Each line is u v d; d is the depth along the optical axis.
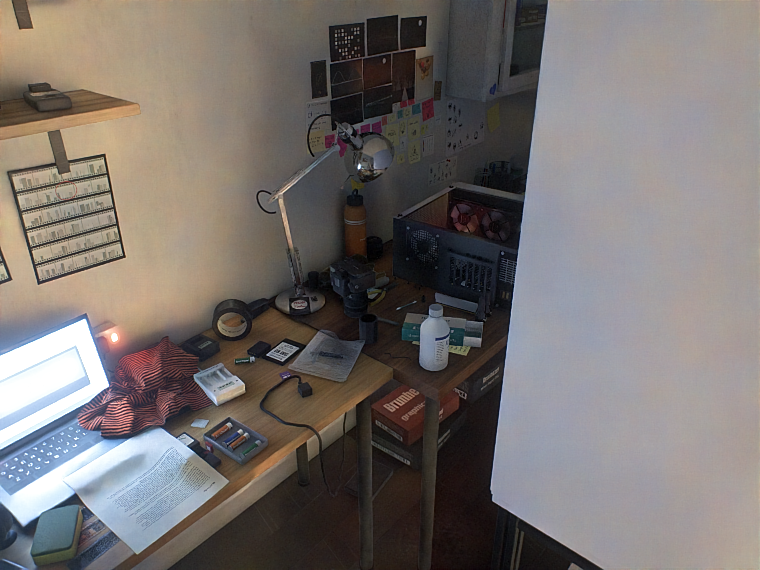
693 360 0.757
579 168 0.765
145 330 1.544
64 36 1.189
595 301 0.819
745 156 0.638
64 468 1.201
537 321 0.896
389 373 1.507
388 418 2.249
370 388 1.461
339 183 1.927
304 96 1.704
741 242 0.671
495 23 2.002
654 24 0.650
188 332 1.651
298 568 1.859
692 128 0.662
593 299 0.820
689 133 0.666
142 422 1.306
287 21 1.581
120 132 1.334
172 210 1.494
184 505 1.136
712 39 0.620
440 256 1.807
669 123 0.676
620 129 0.714
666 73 0.660
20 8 1.116
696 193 0.683
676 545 0.875
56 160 1.246
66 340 1.298
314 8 1.635
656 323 0.772
